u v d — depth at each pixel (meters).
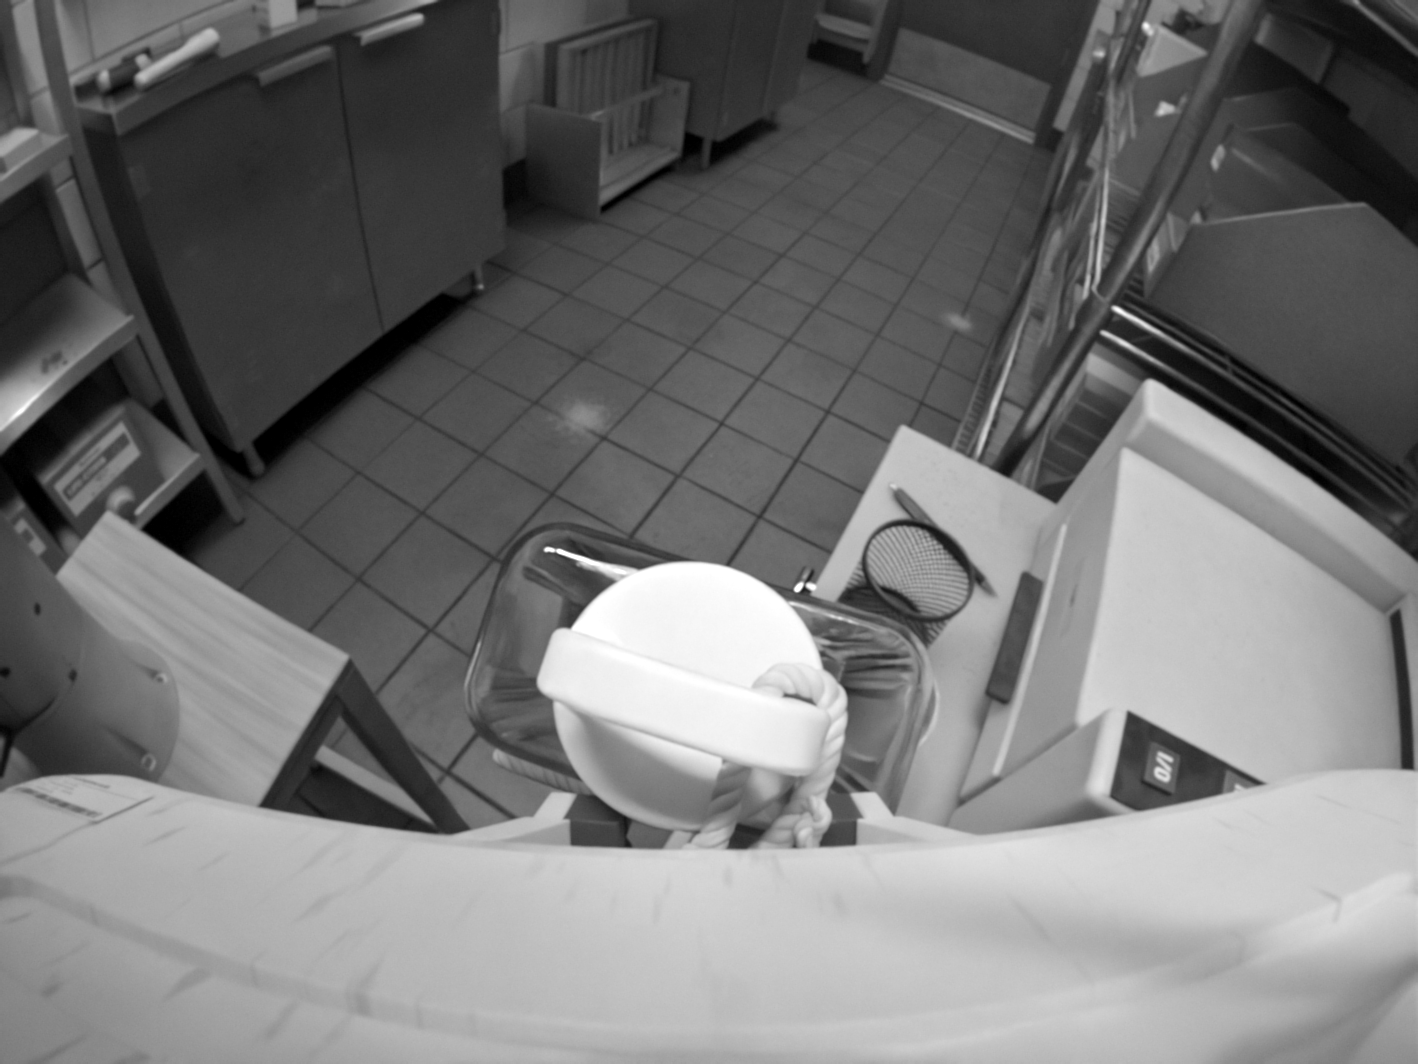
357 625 1.272
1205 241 0.492
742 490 1.594
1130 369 0.883
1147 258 0.596
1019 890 0.061
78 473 0.912
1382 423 0.480
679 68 2.241
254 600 1.264
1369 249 0.398
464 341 1.787
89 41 0.750
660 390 1.756
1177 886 0.055
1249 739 0.339
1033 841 0.072
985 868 0.067
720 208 2.363
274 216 1.096
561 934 0.056
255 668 0.495
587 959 0.052
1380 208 0.538
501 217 1.721
